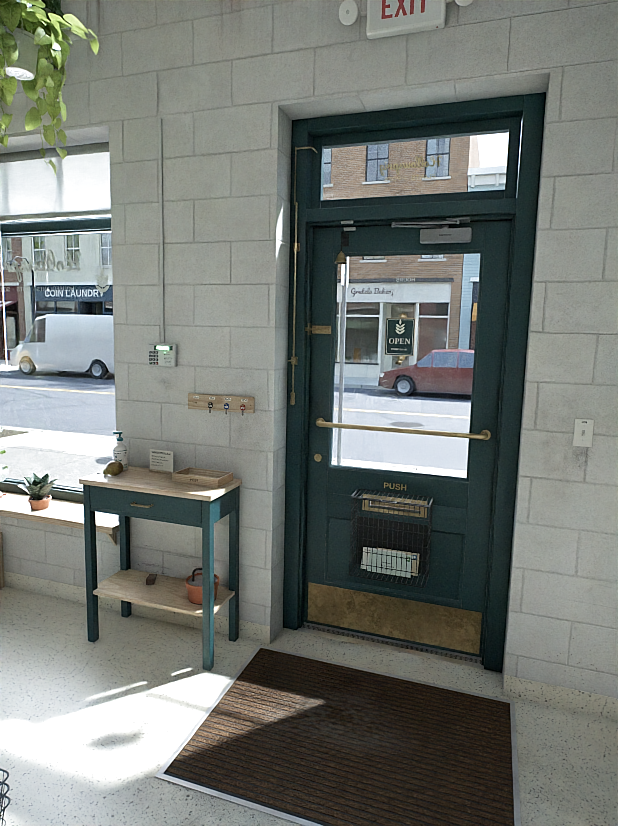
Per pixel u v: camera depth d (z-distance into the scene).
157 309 2.750
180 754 2.018
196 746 2.059
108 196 2.959
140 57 2.617
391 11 2.187
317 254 2.700
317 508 2.860
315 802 1.823
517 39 2.095
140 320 2.790
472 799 1.851
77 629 2.856
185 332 2.713
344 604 2.873
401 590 2.778
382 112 2.450
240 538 2.749
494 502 2.516
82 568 3.107
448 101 2.346
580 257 2.113
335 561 2.878
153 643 2.745
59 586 3.175
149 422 2.845
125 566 2.946
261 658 2.637
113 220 2.772
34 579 3.232
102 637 2.787
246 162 2.506
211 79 2.514
